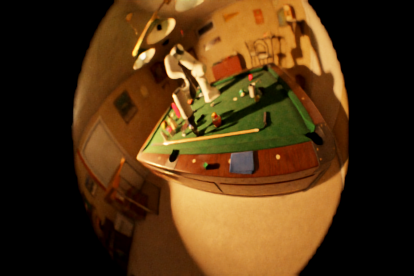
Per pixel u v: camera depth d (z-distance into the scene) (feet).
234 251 1.953
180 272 1.753
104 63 1.584
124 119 5.370
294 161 0.847
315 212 1.040
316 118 0.859
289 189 1.214
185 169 1.738
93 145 2.568
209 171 1.465
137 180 6.138
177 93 1.745
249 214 2.562
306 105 1.124
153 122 8.378
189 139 2.462
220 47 8.112
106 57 1.502
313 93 2.941
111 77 2.965
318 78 2.106
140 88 6.908
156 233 3.243
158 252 2.472
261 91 2.190
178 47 1.988
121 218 3.010
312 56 2.030
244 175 1.150
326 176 1.242
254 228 2.177
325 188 1.084
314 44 1.447
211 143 2.059
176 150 2.561
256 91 2.477
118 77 3.895
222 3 4.611
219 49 8.277
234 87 3.319
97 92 2.110
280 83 1.968
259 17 4.943
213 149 1.728
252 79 3.097
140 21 1.987
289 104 1.556
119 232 2.391
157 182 5.837
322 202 0.956
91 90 1.394
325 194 0.975
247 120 1.949
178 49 2.000
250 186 1.400
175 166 1.940
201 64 2.694
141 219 4.014
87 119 1.812
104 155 3.524
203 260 2.032
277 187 1.228
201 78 3.200
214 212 3.180
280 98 1.810
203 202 3.653
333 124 1.347
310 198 1.478
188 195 4.189
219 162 1.484
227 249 2.085
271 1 3.286
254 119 1.861
